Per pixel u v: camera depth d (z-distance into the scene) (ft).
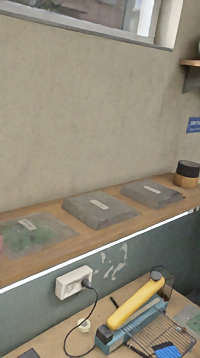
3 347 3.777
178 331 4.239
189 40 4.168
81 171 3.638
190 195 4.148
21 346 3.957
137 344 4.201
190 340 4.384
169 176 4.794
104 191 3.901
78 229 2.943
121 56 3.441
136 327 4.266
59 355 3.904
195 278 7.567
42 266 2.404
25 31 2.617
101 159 3.801
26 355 3.840
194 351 4.225
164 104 4.286
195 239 6.726
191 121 4.909
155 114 4.226
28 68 2.746
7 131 2.817
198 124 5.089
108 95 3.511
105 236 2.886
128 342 4.212
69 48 2.958
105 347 3.937
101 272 4.671
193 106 4.810
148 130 4.244
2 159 2.881
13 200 3.124
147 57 3.730
